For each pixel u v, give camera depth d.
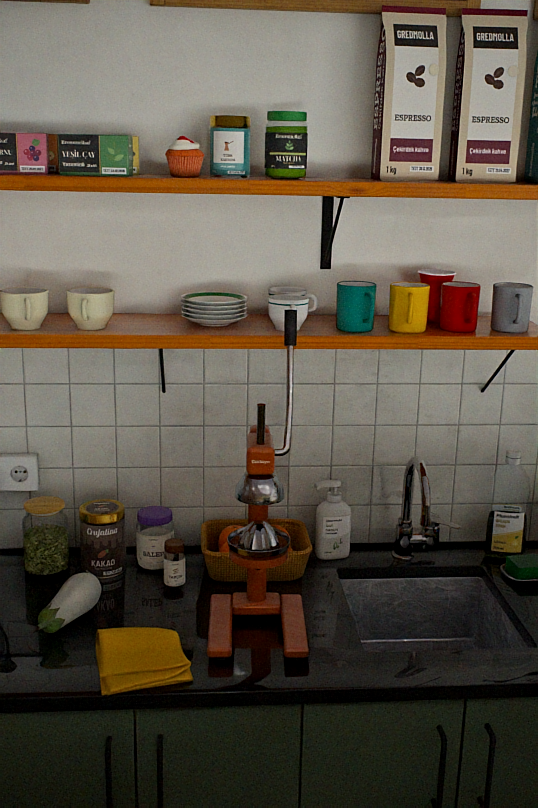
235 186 1.727
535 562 2.041
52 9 1.840
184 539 2.171
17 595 1.920
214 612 1.808
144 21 1.861
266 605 1.837
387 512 2.196
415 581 2.109
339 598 1.939
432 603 2.129
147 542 2.019
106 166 1.736
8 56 1.857
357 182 1.745
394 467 2.166
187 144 1.749
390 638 2.145
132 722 1.620
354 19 1.894
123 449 2.097
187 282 2.013
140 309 2.021
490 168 1.841
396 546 2.141
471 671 1.678
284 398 2.096
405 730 1.673
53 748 1.621
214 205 1.973
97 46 1.866
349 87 1.930
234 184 1.726
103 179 1.703
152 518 2.007
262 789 1.682
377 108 1.844
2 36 1.846
